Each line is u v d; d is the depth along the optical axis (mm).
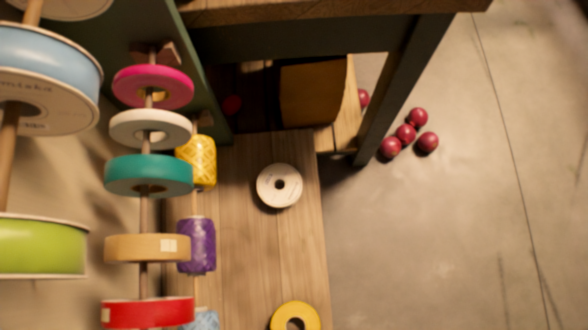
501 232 1241
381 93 822
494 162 1319
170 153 810
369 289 1193
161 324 327
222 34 577
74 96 196
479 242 1233
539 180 1296
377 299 1183
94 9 267
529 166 1313
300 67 850
